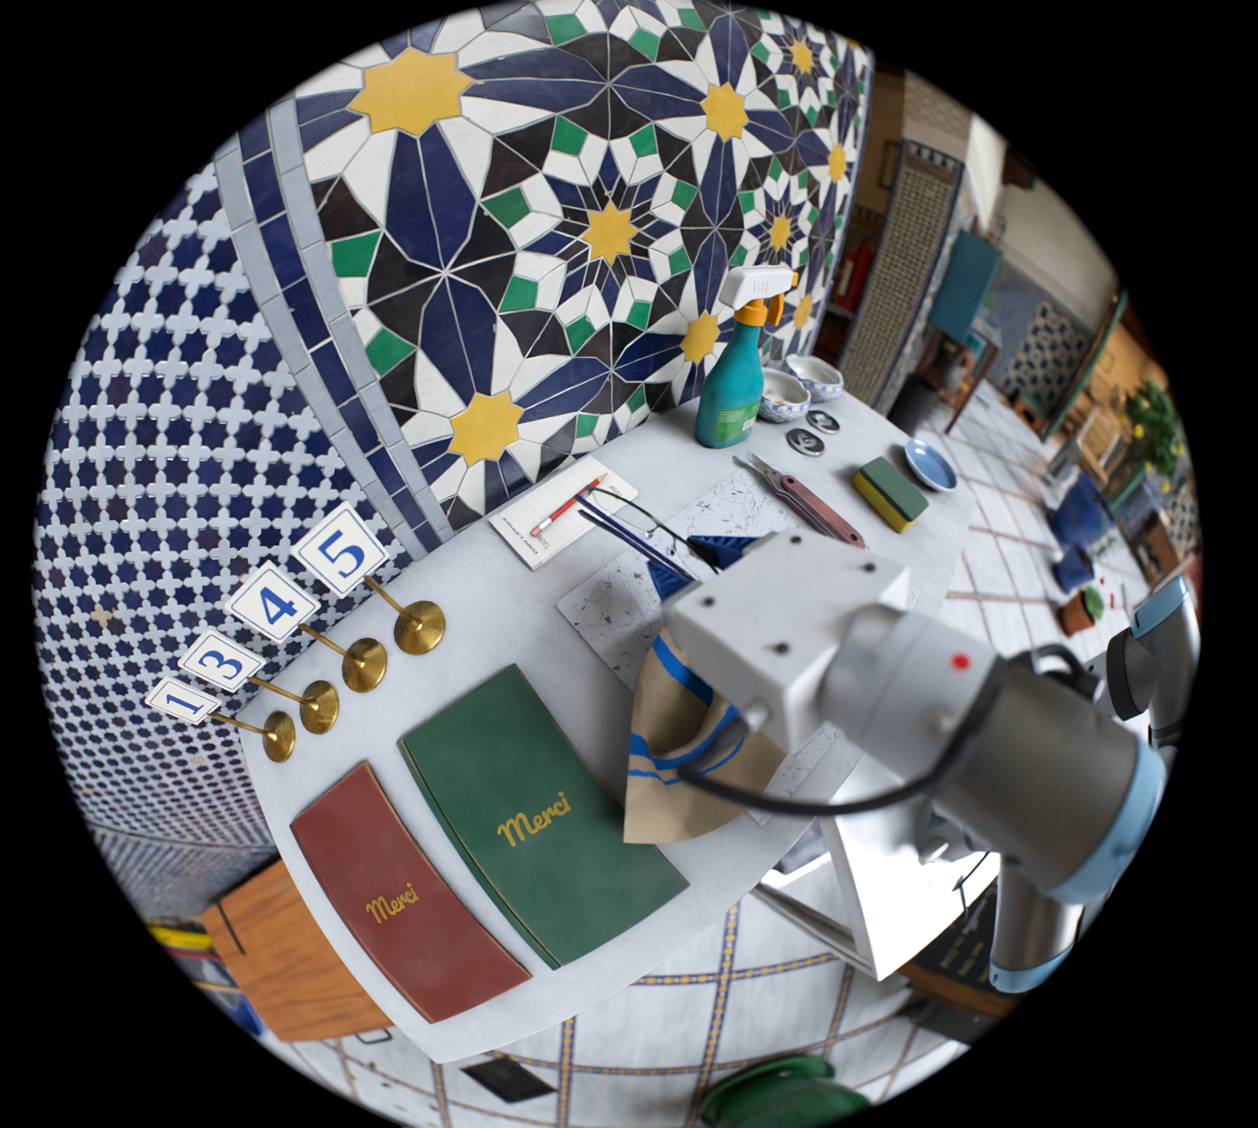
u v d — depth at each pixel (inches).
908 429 61.42
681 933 7.75
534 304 9.88
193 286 2.45
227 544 7.25
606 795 9.71
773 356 21.90
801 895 30.65
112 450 2.55
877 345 53.05
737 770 9.68
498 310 9.27
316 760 9.95
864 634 4.79
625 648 12.34
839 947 12.58
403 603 13.27
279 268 4.04
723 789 4.65
